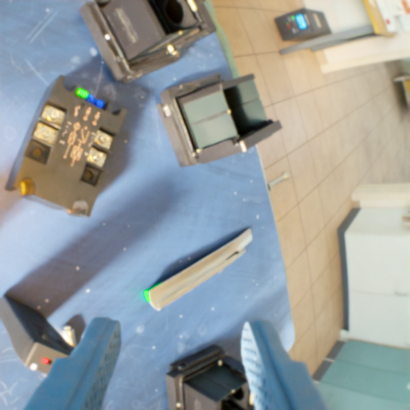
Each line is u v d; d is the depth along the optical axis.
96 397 0.085
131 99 0.353
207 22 0.293
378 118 3.021
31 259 0.295
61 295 0.311
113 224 0.343
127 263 0.352
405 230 1.712
